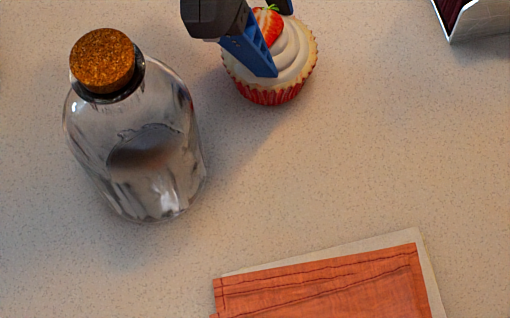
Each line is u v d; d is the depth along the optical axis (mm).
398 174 502
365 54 539
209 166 507
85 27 554
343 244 484
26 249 487
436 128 515
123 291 475
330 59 538
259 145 513
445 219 489
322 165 506
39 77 538
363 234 486
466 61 536
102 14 559
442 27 545
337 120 519
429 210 491
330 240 485
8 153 515
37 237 490
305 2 558
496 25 526
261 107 524
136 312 469
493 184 497
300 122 519
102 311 470
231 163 508
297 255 482
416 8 554
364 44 542
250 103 525
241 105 525
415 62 536
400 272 456
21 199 501
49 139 518
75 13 560
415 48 540
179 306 470
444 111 520
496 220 487
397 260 460
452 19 526
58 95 532
